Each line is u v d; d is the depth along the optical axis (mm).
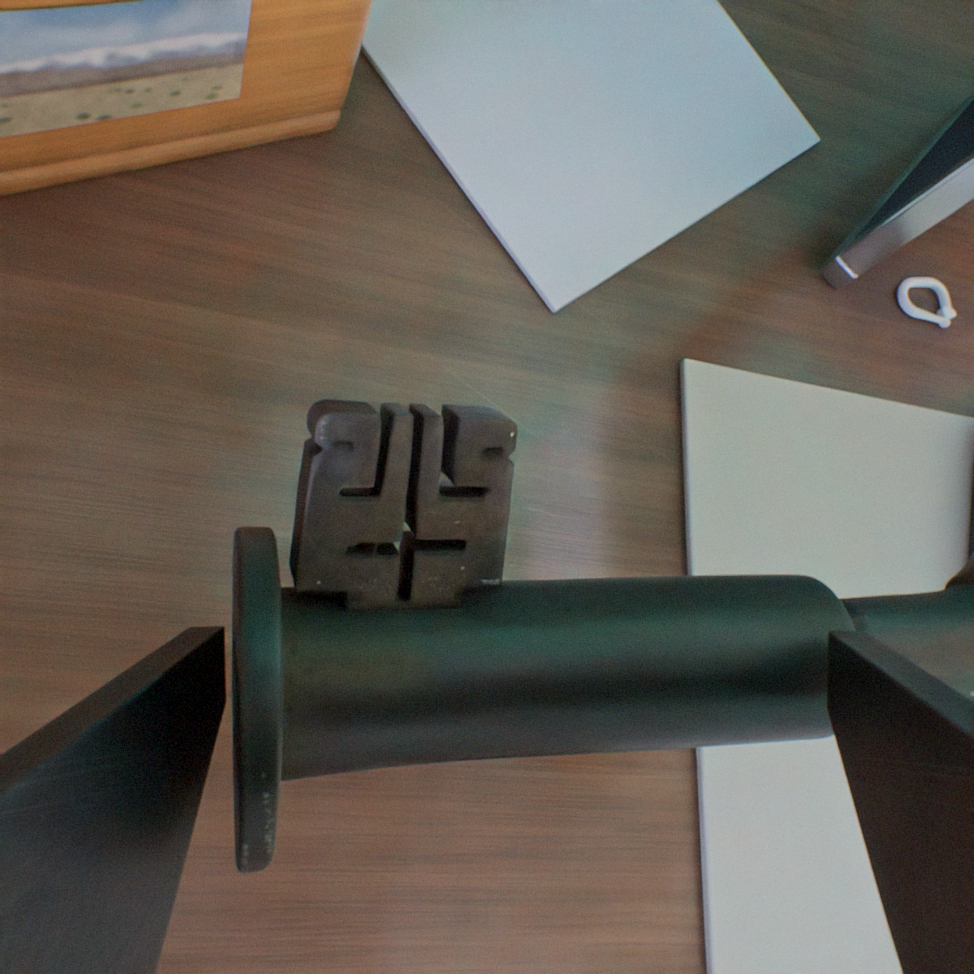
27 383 180
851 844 213
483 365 220
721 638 106
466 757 101
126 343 190
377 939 174
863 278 277
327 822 176
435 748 97
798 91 291
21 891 68
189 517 184
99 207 197
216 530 185
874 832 95
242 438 193
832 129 292
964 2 336
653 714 103
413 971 174
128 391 187
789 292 264
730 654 106
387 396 208
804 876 207
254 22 175
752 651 107
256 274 205
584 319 235
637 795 201
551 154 244
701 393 238
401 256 220
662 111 264
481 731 97
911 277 285
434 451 94
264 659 83
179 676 97
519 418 219
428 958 176
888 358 271
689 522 225
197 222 204
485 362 220
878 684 94
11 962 67
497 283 228
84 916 77
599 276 238
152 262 197
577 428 224
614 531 219
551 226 237
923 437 262
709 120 270
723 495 230
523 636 99
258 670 82
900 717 88
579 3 264
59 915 73
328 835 176
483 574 100
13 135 174
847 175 288
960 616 123
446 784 187
